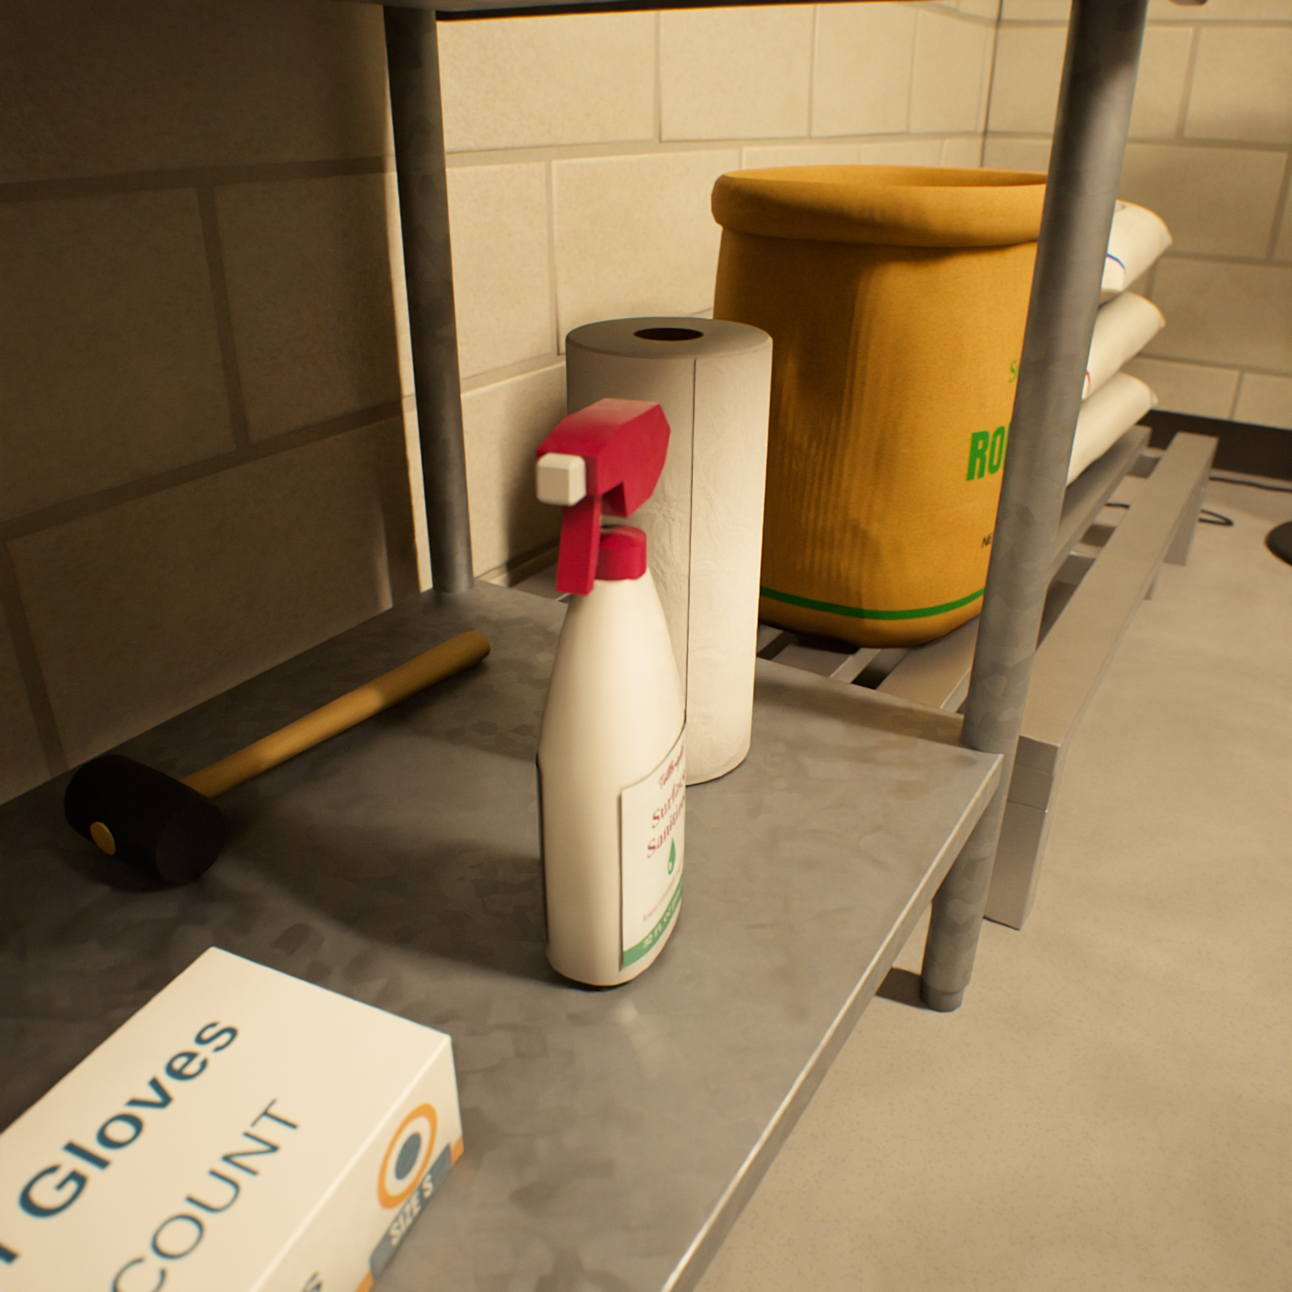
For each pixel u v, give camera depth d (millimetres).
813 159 1525
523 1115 471
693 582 634
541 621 923
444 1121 431
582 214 1106
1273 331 2011
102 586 749
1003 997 868
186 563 805
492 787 700
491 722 773
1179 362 2124
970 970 838
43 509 700
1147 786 1139
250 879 615
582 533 437
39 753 739
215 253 760
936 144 1936
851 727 769
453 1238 418
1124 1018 846
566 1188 439
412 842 647
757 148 1382
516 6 705
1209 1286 645
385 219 886
